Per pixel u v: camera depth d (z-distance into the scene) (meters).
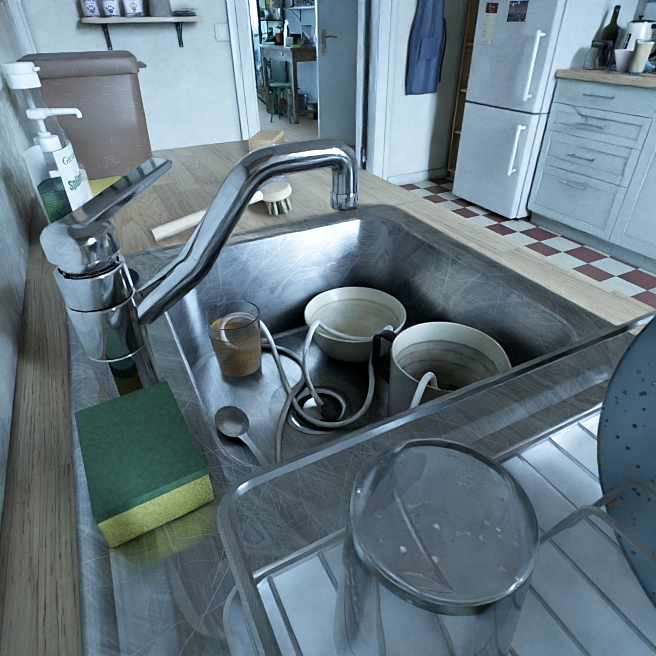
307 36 5.565
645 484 0.198
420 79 3.349
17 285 0.511
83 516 0.288
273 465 0.188
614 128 2.381
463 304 0.597
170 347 0.437
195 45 2.642
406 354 0.562
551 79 2.582
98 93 0.814
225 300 0.670
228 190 0.330
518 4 2.551
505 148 2.897
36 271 0.578
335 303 0.725
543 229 2.975
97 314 0.316
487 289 0.553
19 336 0.457
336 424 0.566
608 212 2.530
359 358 0.633
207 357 0.692
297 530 0.287
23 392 0.390
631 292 2.292
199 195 0.817
